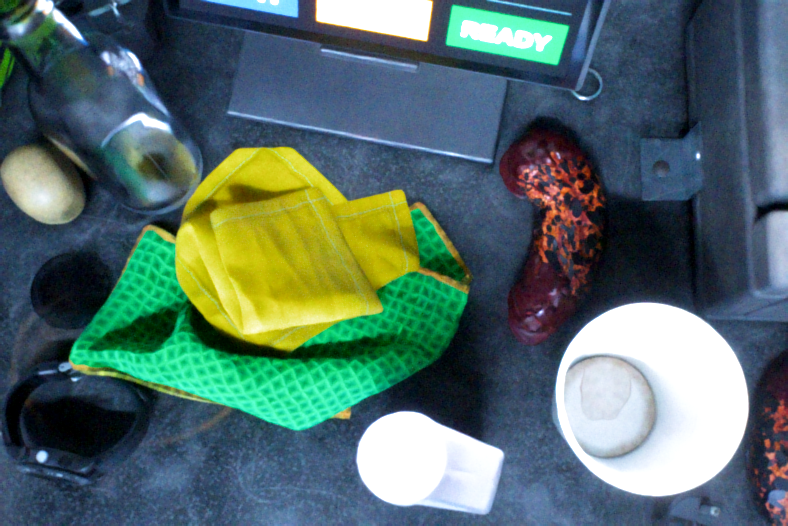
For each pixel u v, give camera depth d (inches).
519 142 21.96
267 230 21.33
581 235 21.22
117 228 22.31
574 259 21.11
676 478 17.52
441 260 22.01
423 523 20.97
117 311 21.29
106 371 20.69
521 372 21.63
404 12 20.17
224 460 21.25
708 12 21.13
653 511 20.15
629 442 20.98
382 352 20.83
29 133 22.77
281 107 22.65
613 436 21.01
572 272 21.12
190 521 20.98
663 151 22.58
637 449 20.86
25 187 20.64
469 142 22.48
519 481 21.15
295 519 20.99
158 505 21.05
